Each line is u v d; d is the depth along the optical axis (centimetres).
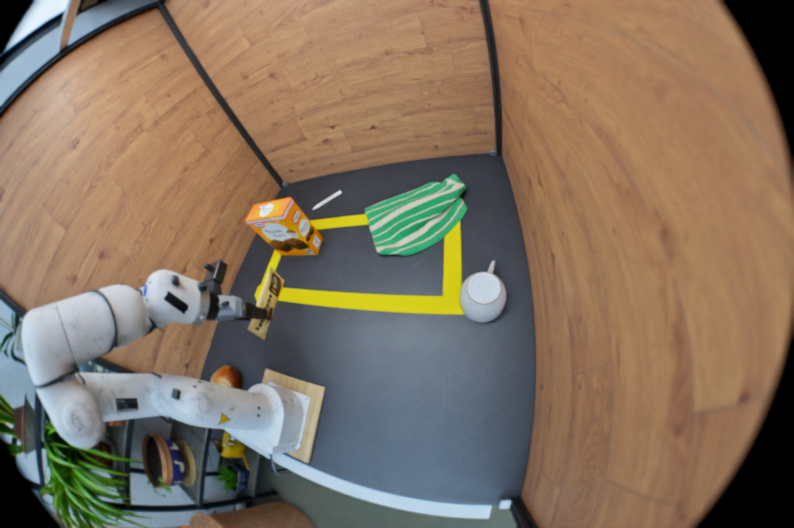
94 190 29.4
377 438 36.9
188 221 59.3
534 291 41.4
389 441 36.0
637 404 7.5
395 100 62.6
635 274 11.0
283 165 91.5
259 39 47.5
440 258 55.5
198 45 45.7
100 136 28.1
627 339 11.0
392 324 50.2
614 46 7.3
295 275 67.4
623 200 12.3
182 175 56.1
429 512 25.1
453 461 30.4
